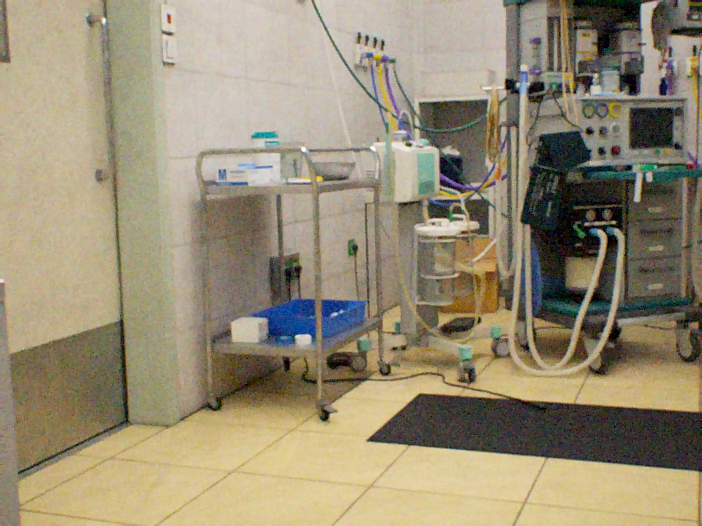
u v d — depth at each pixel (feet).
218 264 11.352
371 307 16.674
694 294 14.698
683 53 17.191
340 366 13.003
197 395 10.921
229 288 11.626
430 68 18.892
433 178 12.981
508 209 13.613
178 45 10.414
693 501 7.756
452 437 9.600
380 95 16.968
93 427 9.917
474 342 14.373
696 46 17.100
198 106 10.847
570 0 12.656
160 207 10.042
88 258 9.800
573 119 12.108
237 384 11.866
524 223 11.785
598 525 7.317
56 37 9.264
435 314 13.261
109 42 10.005
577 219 12.204
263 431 10.042
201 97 10.909
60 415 9.401
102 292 10.039
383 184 12.391
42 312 9.126
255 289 12.309
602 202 12.690
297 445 9.528
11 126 8.678
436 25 18.745
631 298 12.693
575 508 7.691
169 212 10.290
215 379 11.323
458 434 9.696
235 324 10.872
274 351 10.589
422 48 18.853
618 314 12.437
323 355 10.380
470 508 7.733
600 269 12.021
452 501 7.897
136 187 10.094
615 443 9.266
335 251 14.987
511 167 13.231
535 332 13.642
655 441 9.295
